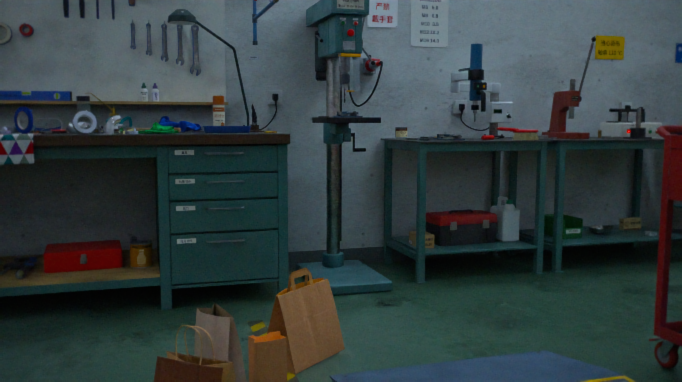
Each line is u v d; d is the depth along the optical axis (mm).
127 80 3618
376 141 4102
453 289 3516
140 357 2509
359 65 4016
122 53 3595
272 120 3896
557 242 3885
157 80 3664
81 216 3643
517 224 3980
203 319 2127
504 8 4260
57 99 3469
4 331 2813
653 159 4734
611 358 2505
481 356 2524
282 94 3897
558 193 3852
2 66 3431
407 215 4217
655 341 2697
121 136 2949
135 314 3060
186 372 1908
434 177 4244
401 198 4192
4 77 3440
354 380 2240
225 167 3143
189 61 3703
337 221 3791
